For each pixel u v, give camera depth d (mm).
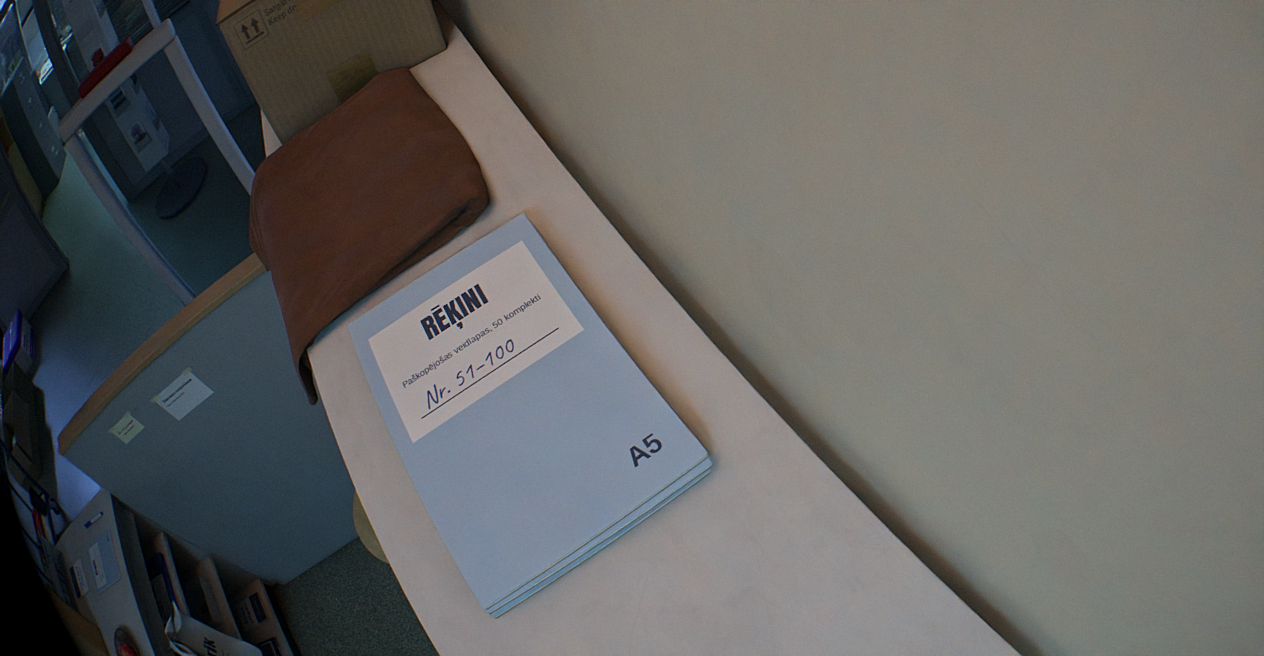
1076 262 150
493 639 270
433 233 415
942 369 228
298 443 1279
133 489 855
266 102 457
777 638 284
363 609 1505
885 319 242
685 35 250
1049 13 120
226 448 1090
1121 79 115
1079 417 178
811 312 293
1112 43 112
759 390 432
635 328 394
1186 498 153
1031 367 185
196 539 1095
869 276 235
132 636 557
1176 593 174
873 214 212
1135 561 187
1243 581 144
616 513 302
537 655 268
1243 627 150
